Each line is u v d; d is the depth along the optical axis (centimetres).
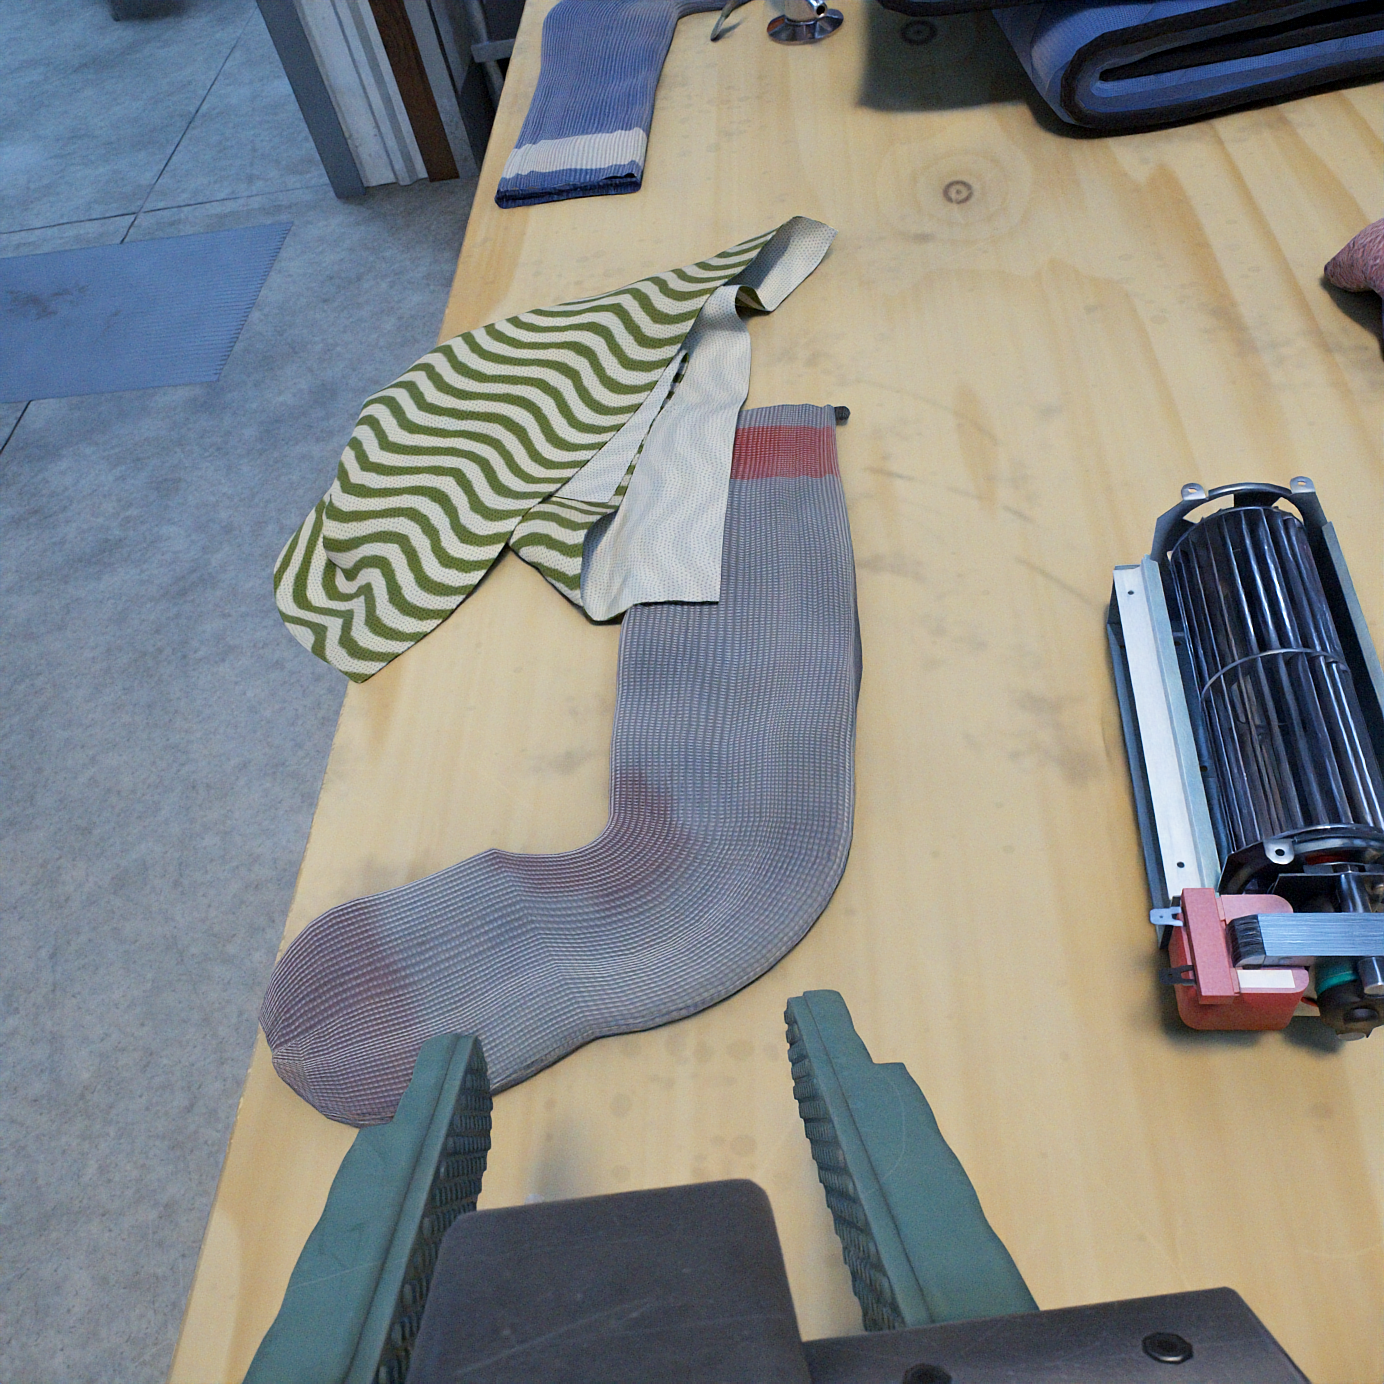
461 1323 10.2
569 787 45.6
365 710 49.7
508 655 50.3
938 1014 37.8
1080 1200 33.9
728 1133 36.6
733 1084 37.5
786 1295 10.4
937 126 70.8
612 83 78.5
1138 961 37.9
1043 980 38.0
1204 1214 33.2
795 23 80.3
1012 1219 33.9
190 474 212.8
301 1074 38.8
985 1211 34.1
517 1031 38.5
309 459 209.9
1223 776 37.1
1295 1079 34.9
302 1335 15.6
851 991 38.8
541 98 78.7
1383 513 47.4
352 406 217.5
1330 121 64.6
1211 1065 35.6
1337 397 51.7
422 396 59.5
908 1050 37.3
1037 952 38.6
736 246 62.8
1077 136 67.7
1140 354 55.5
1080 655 45.5
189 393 228.6
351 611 54.3
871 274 62.8
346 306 238.7
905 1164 18.2
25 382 239.9
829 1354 12.7
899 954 39.3
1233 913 33.0
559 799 45.3
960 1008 37.8
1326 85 66.8
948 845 41.5
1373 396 51.4
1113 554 48.3
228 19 343.0
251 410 221.9
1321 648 37.4
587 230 70.0
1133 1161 34.3
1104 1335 12.5
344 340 231.3
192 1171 133.4
